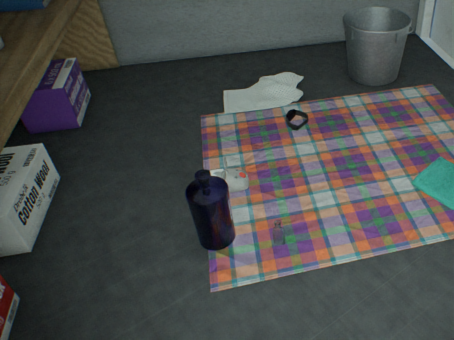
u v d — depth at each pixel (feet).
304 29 6.857
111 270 3.540
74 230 3.878
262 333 3.117
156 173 4.500
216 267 3.565
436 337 3.100
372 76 5.870
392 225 3.942
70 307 3.272
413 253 3.695
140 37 6.260
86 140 4.948
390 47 5.585
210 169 4.551
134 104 5.567
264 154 4.757
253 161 4.660
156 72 6.261
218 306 3.286
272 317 3.216
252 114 5.391
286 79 5.998
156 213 4.048
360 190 4.308
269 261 3.616
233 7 6.353
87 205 4.126
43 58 3.735
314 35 6.965
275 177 4.456
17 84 3.198
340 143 4.924
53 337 3.084
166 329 3.137
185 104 5.574
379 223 3.960
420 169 4.569
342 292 3.388
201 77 6.150
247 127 5.166
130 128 5.141
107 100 5.641
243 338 3.086
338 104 5.589
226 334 3.109
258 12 6.496
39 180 3.996
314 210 4.086
